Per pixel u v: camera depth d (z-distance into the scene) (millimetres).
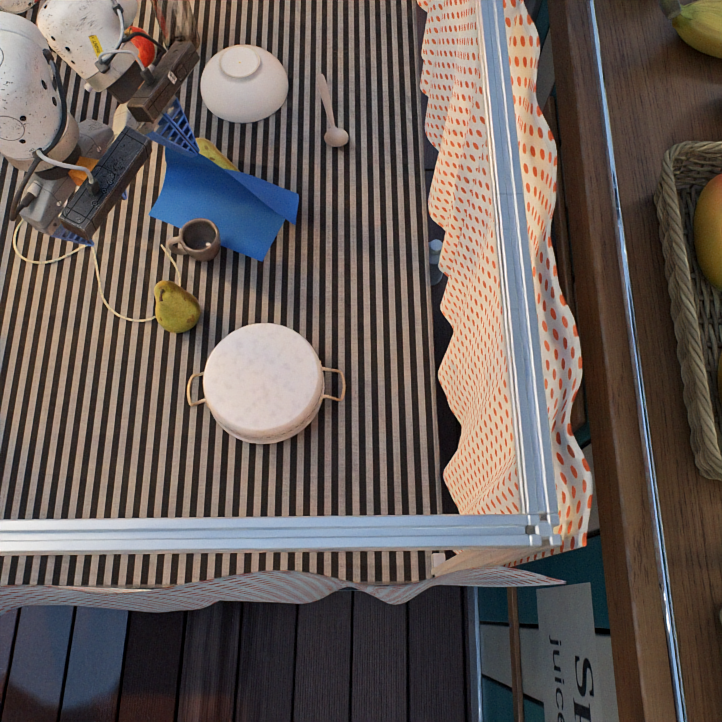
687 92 810
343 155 1212
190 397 1054
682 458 659
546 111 942
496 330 723
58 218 741
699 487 650
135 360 1077
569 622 828
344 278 1129
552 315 507
